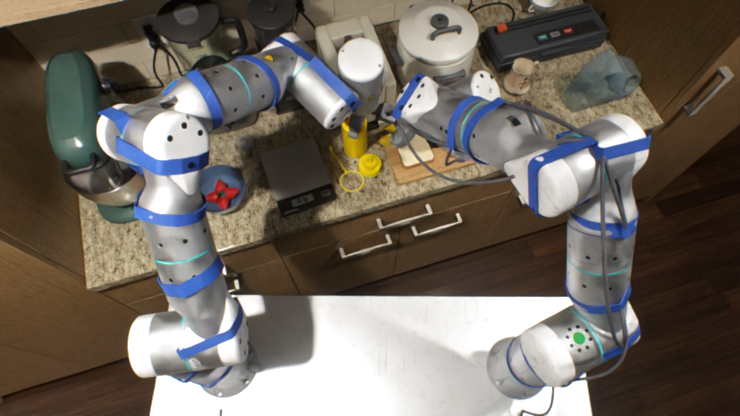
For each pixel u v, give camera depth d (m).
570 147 0.701
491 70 1.627
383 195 1.438
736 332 2.200
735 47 1.280
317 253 1.656
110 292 1.419
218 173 1.419
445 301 1.371
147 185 0.789
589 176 0.698
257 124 1.533
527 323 1.349
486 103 0.864
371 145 1.507
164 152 0.736
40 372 1.857
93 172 1.366
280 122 1.537
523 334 0.966
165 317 0.935
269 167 1.451
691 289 2.278
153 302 1.588
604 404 2.073
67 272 1.252
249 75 0.927
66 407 2.049
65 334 1.597
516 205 1.858
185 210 0.799
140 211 0.787
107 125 0.797
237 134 1.518
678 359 2.151
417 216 1.555
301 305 1.363
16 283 1.203
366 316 1.352
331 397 1.267
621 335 0.925
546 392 1.277
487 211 1.816
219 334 0.900
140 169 0.813
